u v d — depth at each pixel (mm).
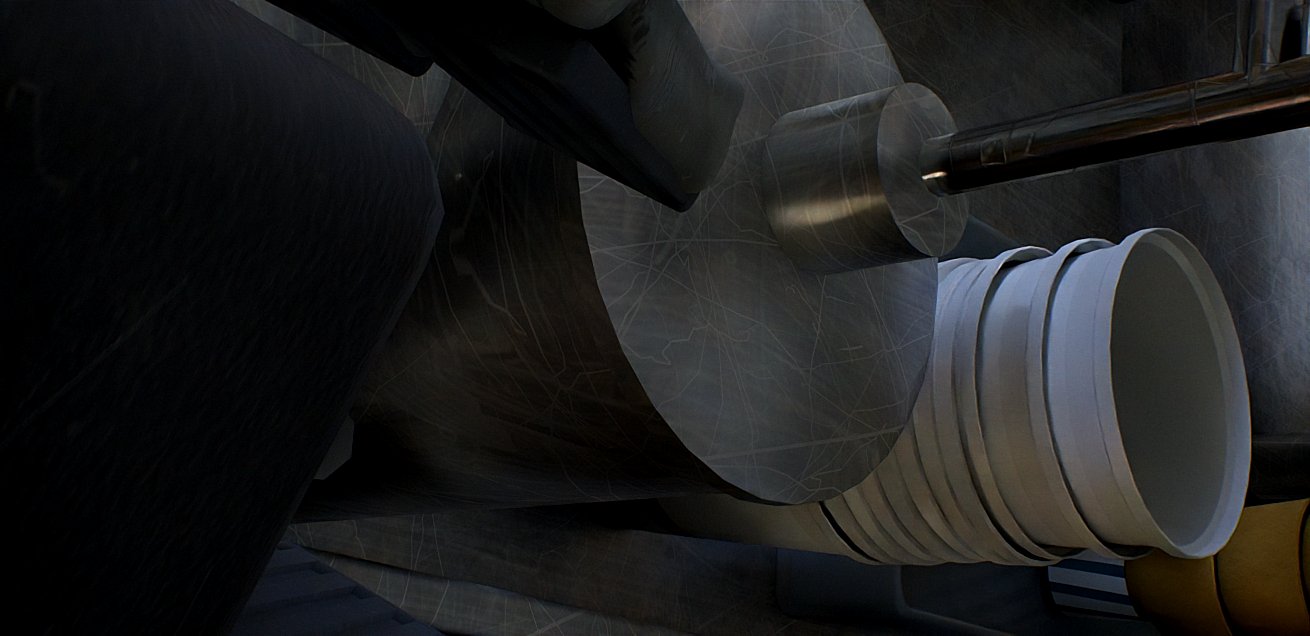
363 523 438
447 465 337
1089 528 405
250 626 132
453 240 303
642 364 284
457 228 302
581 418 304
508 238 294
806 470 313
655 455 305
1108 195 819
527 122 145
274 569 150
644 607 519
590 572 502
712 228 296
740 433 298
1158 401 450
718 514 468
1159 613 670
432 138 309
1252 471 900
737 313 299
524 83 116
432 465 339
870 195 293
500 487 340
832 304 321
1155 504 436
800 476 312
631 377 285
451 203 303
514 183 293
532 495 342
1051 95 785
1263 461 897
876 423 330
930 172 297
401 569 355
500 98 136
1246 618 650
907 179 295
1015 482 403
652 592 523
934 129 304
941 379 408
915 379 345
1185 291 437
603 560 507
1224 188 1043
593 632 397
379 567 350
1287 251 1111
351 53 237
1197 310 439
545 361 298
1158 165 971
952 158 294
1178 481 439
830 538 443
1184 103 268
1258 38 264
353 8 145
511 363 303
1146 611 676
